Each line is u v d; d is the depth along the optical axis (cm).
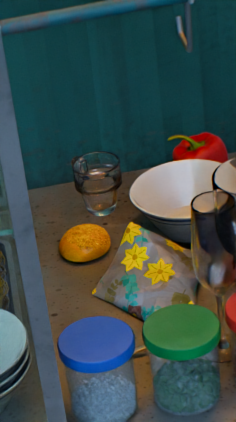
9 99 115.6
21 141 315.8
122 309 160.7
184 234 168.4
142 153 320.7
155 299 156.8
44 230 180.6
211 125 316.1
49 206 186.2
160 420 141.2
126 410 141.6
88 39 301.7
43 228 181.1
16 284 163.6
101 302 162.8
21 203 122.1
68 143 316.6
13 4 293.3
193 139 183.5
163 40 302.0
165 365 145.1
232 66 307.5
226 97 313.1
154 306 156.4
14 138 118.0
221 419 139.6
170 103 312.0
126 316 159.2
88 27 299.8
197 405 140.2
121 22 298.9
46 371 134.4
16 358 142.1
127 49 303.4
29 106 308.8
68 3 294.5
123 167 320.6
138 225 163.7
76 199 186.6
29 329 160.4
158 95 309.5
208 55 305.2
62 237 173.6
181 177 176.9
